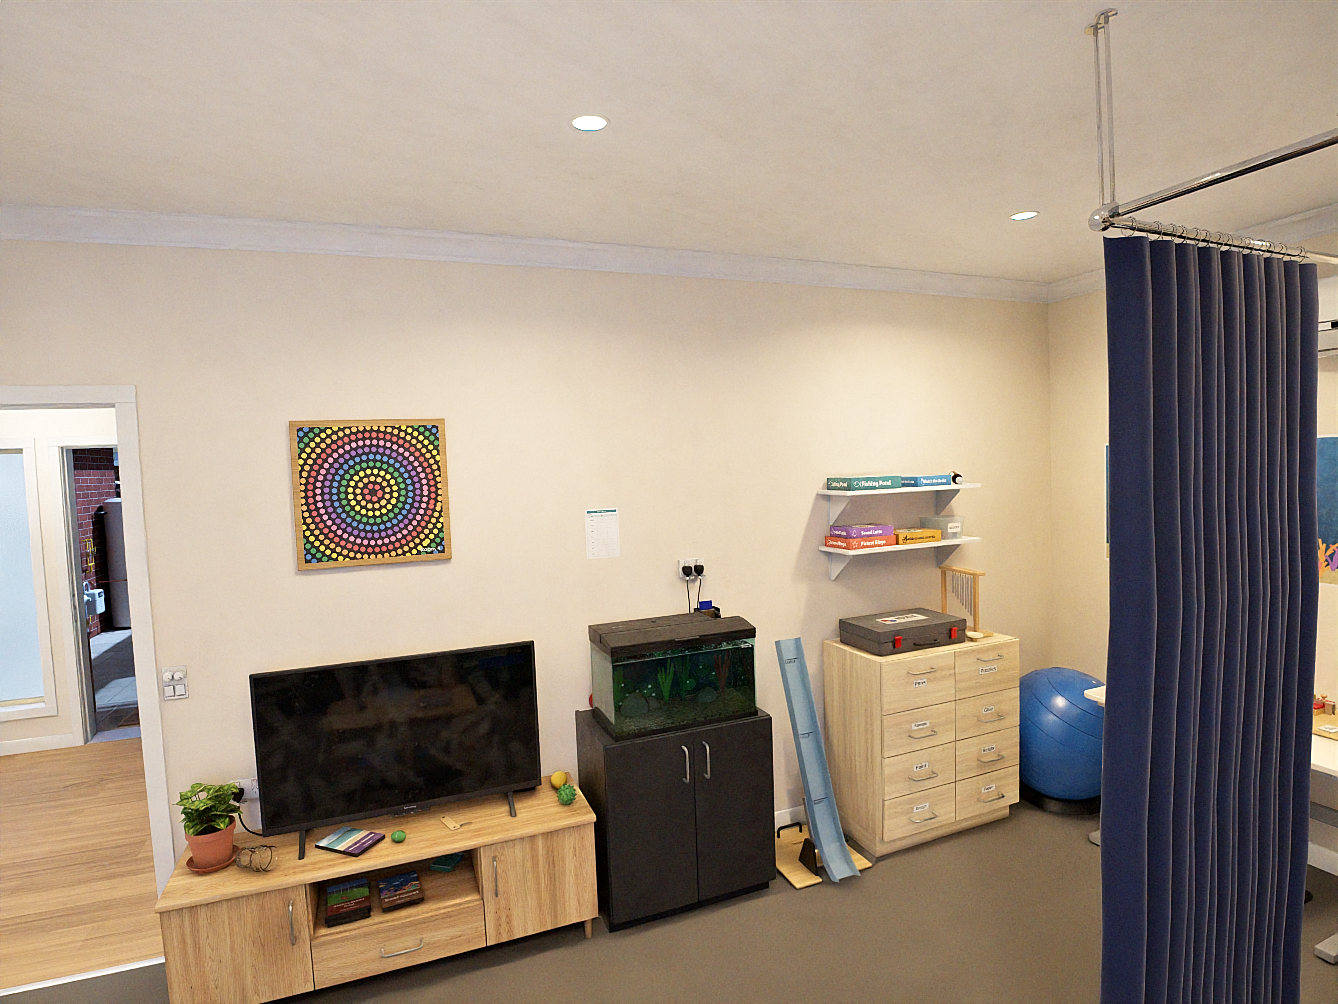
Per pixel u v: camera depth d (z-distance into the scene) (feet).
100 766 14.304
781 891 9.492
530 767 8.867
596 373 9.795
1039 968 7.775
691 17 4.671
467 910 7.987
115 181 6.742
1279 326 5.654
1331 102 5.946
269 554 8.375
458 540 9.186
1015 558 12.816
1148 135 6.612
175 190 7.052
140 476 7.814
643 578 10.152
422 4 4.409
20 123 5.514
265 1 4.282
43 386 7.440
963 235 9.648
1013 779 10.900
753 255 10.303
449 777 8.503
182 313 7.955
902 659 10.051
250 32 4.581
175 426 7.970
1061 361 12.732
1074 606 12.750
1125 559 5.165
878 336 11.526
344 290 8.582
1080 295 12.285
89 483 27.126
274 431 8.352
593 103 5.770
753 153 6.846
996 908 8.889
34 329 7.436
